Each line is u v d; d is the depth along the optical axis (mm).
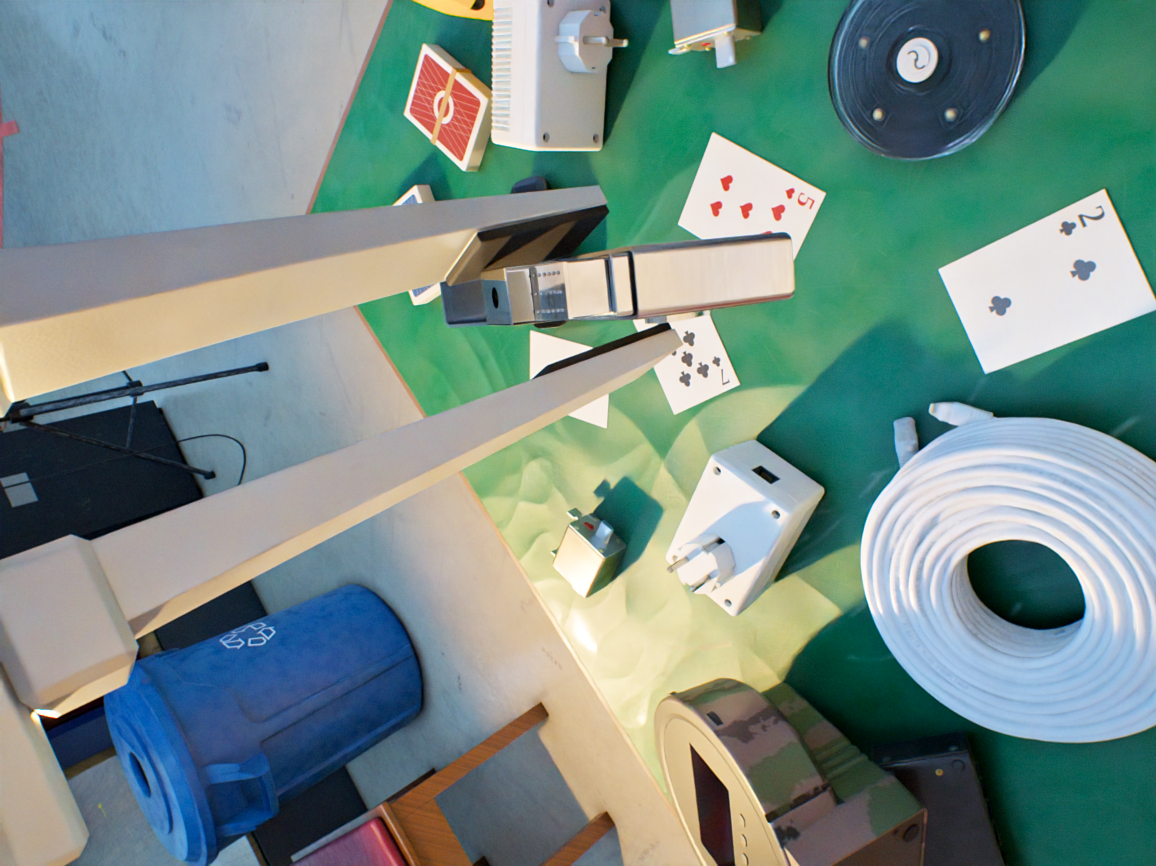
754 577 516
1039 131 389
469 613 2167
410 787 2468
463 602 2173
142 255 108
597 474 661
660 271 142
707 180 520
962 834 485
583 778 2017
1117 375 394
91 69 2917
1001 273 418
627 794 1915
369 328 830
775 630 580
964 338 440
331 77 1951
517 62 517
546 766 2113
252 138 2275
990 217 415
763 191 496
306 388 2441
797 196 482
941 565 428
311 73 2003
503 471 743
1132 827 448
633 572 663
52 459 2967
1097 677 385
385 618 2400
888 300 463
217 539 102
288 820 2818
